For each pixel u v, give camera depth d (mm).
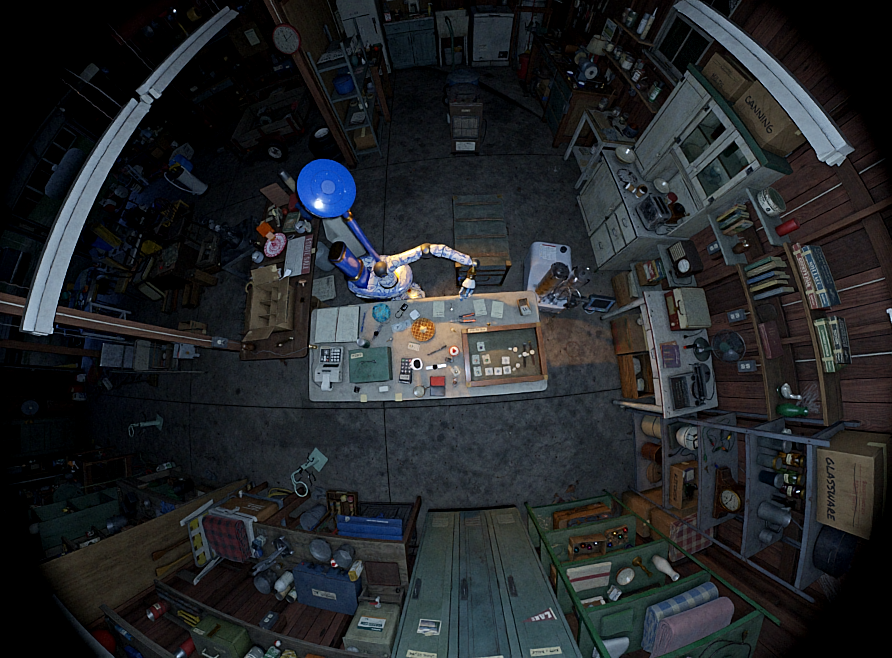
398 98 3217
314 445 2264
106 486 2004
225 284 2725
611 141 1863
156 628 658
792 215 782
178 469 2221
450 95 2343
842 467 409
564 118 2340
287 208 1976
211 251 2544
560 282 1770
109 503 1316
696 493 1428
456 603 983
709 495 1146
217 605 1031
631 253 1922
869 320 450
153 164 3471
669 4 888
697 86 907
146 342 1910
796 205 743
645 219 1564
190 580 1095
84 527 991
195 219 3063
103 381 2493
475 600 994
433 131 2978
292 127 2651
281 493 2142
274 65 2913
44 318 342
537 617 831
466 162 2816
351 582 1186
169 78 605
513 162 2779
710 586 691
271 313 1645
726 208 1135
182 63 635
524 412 2213
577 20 1955
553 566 1441
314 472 2210
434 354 1628
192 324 2401
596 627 768
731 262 1115
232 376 2466
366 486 2160
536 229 2567
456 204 2098
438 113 3063
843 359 513
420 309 1694
